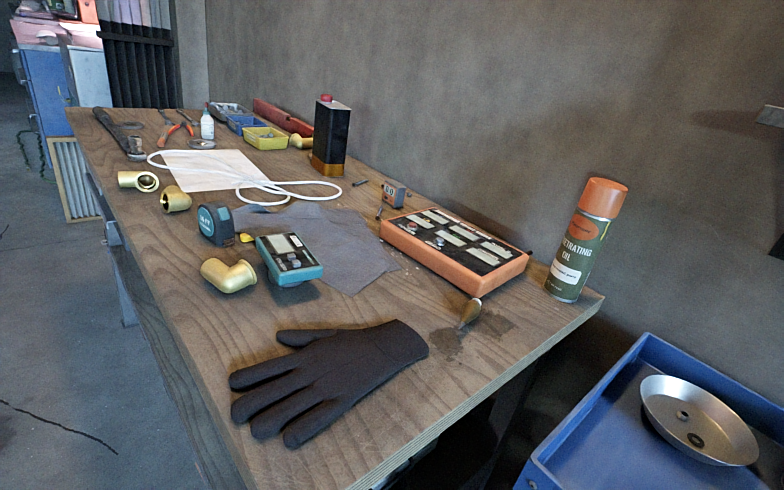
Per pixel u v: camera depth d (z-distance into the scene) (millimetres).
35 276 1817
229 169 1027
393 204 984
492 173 936
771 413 599
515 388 878
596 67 724
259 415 406
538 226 873
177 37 2049
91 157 945
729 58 587
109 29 1897
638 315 753
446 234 794
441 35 968
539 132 829
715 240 642
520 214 901
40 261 1915
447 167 1036
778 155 568
